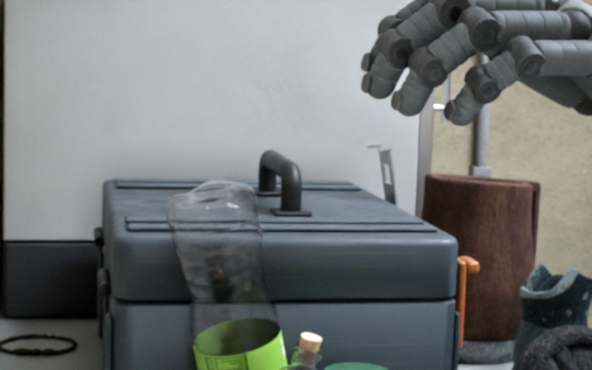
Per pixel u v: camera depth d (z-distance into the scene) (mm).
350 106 1323
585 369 884
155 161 1291
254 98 1302
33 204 1272
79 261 1289
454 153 2012
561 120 2040
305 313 916
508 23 516
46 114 1264
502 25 515
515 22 517
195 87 1289
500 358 1167
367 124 1329
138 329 894
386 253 922
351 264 918
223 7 1284
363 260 919
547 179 2048
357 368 886
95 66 1267
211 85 1292
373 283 923
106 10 1262
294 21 1300
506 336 1161
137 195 1124
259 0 1291
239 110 1301
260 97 1303
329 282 917
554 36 523
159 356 899
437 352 940
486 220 1147
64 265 1286
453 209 1152
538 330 1061
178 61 1282
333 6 1306
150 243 888
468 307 1148
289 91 1309
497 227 1148
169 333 898
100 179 1282
